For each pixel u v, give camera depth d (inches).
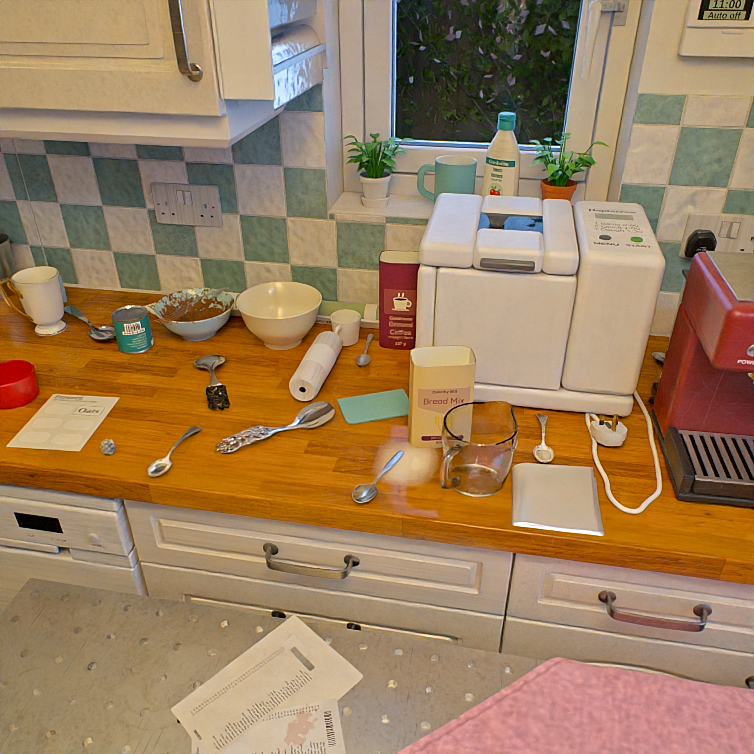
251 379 48.89
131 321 50.46
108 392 47.51
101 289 61.81
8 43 39.45
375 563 40.53
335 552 40.68
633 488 38.96
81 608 40.57
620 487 39.03
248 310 53.15
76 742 33.73
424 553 39.33
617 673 36.60
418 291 42.31
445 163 54.00
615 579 37.62
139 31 37.65
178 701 35.55
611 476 39.84
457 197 47.82
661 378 42.62
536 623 40.73
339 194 57.29
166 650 38.13
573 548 35.95
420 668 37.13
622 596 38.19
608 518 36.92
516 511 37.12
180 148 53.66
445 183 52.23
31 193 58.26
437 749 33.22
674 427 40.42
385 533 37.97
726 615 37.48
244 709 35.11
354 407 45.55
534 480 38.81
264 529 40.78
